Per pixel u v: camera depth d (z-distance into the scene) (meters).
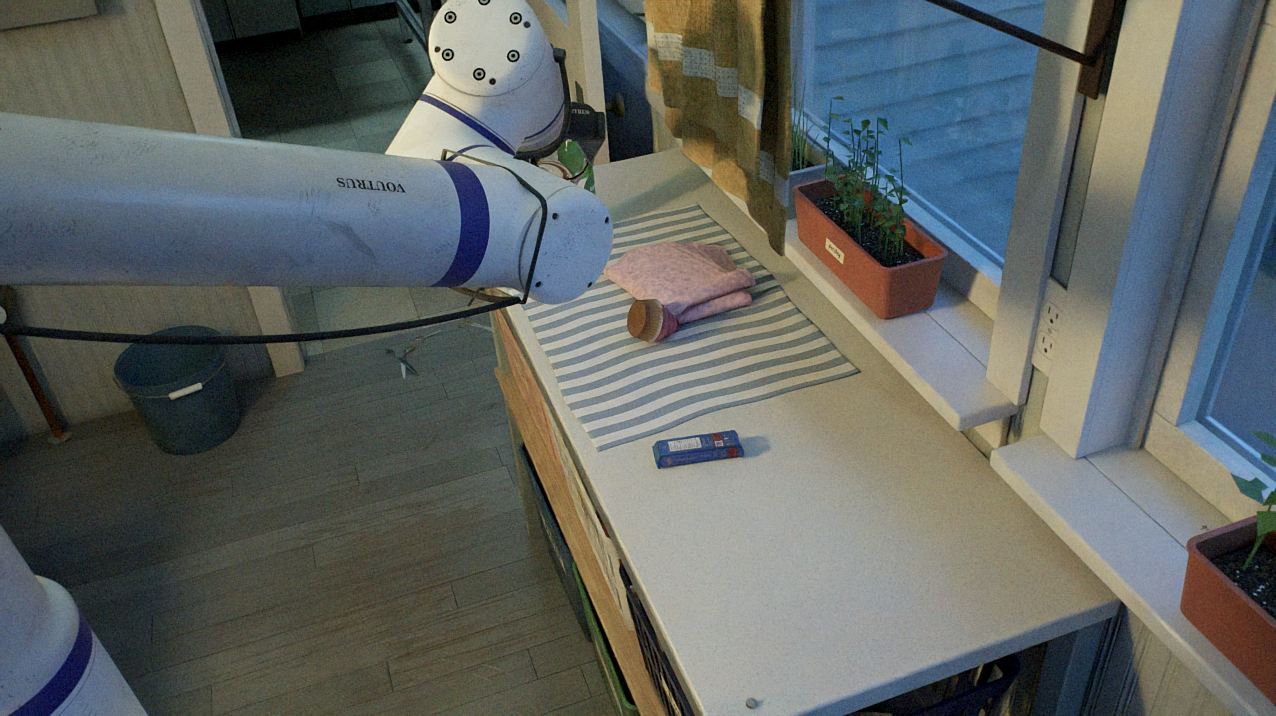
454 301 3.421
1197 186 0.982
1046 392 1.171
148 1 2.505
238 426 2.952
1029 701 1.399
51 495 2.770
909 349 1.337
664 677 1.406
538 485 2.227
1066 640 1.206
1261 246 1.029
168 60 2.588
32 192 0.573
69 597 0.888
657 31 1.157
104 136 0.614
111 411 3.034
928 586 1.180
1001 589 1.170
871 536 1.247
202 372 2.746
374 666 2.255
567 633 2.294
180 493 2.745
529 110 0.963
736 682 1.093
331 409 2.995
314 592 2.437
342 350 3.233
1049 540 1.224
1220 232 0.986
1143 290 1.044
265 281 0.704
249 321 3.030
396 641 2.306
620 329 1.630
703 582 1.205
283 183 0.680
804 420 1.427
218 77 2.687
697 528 1.275
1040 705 1.295
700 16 1.073
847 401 1.454
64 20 2.375
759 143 0.988
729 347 1.573
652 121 2.306
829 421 1.422
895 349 1.339
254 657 2.295
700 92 1.117
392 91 4.955
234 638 2.341
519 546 2.514
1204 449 1.076
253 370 3.118
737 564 1.224
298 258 0.699
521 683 2.195
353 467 2.785
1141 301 1.052
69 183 0.586
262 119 4.774
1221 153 0.958
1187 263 1.023
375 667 2.252
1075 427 1.137
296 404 3.025
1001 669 1.340
